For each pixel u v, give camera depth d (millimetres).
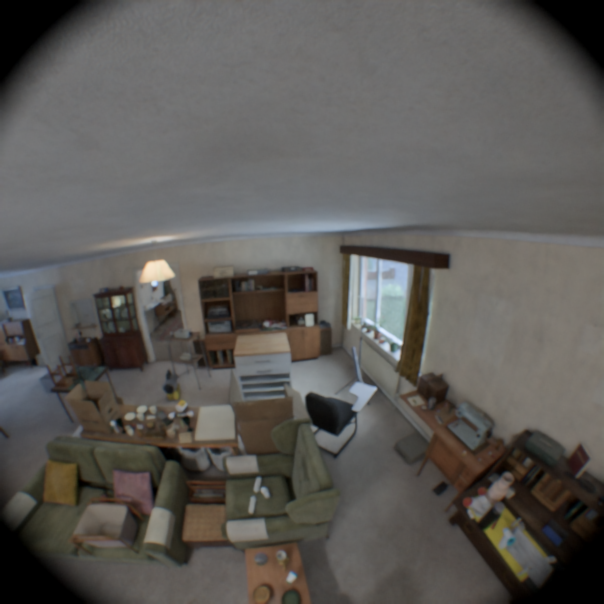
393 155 366
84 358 3377
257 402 1559
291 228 2820
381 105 200
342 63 131
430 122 217
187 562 920
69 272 3292
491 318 1537
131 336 3717
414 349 2434
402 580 823
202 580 820
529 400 1091
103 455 1111
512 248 1262
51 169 186
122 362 3684
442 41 87
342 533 1297
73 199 334
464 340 1864
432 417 1816
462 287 1868
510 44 70
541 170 244
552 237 898
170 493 1147
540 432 943
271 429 1719
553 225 665
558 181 257
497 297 1464
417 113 203
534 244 1061
